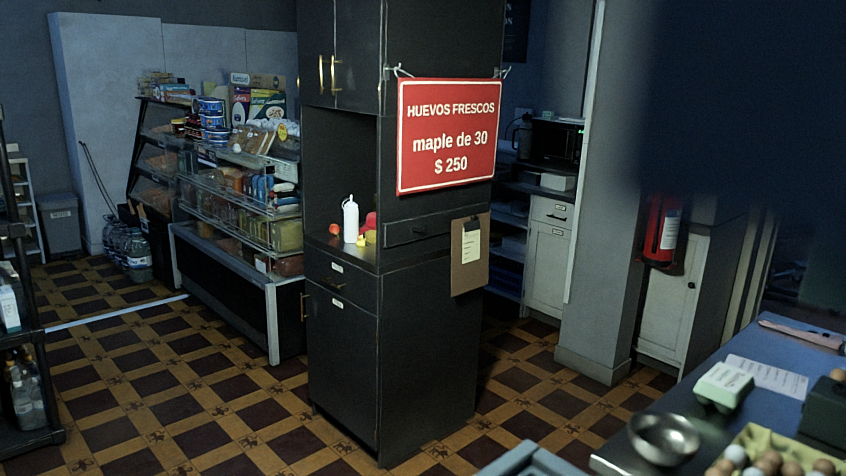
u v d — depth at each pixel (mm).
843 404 1252
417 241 2183
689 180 103
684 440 1243
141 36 4489
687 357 3062
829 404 1270
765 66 91
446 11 1987
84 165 4445
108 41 4339
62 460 2342
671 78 102
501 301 4042
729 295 3314
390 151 1975
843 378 1516
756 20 90
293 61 5457
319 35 2068
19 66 4279
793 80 88
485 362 3261
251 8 5406
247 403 2789
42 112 4460
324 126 2348
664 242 2732
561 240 3494
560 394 2974
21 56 4272
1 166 2041
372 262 2119
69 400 2744
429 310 2336
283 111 3460
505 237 3953
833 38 83
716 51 96
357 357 2300
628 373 3186
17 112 4345
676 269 3021
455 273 2285
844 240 87
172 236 3936
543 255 3617
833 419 1270
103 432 2528
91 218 4578
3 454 2278
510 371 3177
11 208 2094
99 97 4396
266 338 3241
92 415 2641
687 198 104
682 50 100
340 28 1970
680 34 99
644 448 1174
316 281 2422
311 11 2076
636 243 2847
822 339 1757
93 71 4321
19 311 2325
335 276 2303
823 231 89
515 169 3711
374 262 2120
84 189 4489
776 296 4379
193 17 5064
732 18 93
